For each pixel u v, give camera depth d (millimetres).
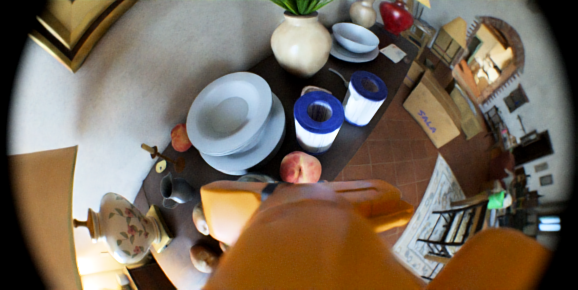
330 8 576
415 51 637
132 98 239
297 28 325
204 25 293
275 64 561
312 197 67
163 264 281
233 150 301
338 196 78
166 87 341
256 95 343
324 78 522
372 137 1463
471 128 1129
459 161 1238
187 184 359
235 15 340
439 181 1197
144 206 372
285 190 85
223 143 299
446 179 1185
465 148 1289
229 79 367
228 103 372
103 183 190
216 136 319
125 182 320
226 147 293
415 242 989
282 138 403
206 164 429
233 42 429
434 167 1277
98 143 148
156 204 379
